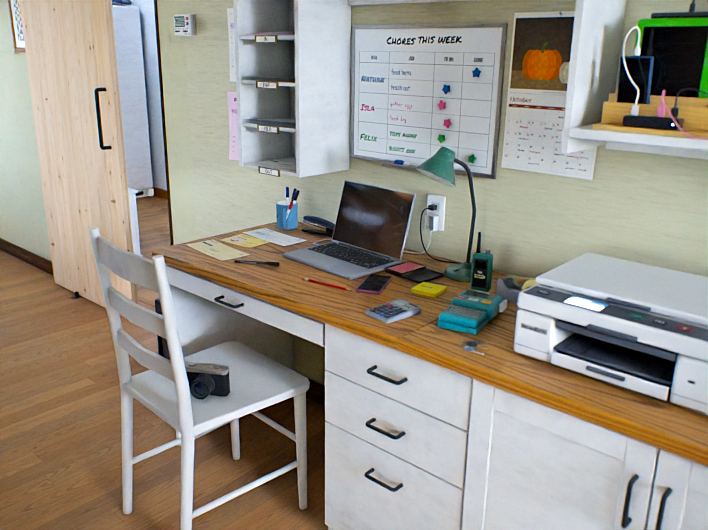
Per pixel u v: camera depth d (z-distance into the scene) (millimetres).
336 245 2289
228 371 1935
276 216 2543
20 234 4579
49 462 2385
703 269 1691
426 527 1683
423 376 1582
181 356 1708
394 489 1686
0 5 4034
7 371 3047
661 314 1355
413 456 1661
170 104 3079
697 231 1681
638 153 1736
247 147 2432
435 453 1609
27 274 4344
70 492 2226
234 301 2028
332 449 1866
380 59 2216
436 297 1858
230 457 2430
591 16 1548
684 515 1228
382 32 2188
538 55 1856
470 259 2156
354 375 1741
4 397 2821
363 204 2245
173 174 3185
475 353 1515
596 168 1818
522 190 1980
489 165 2028
